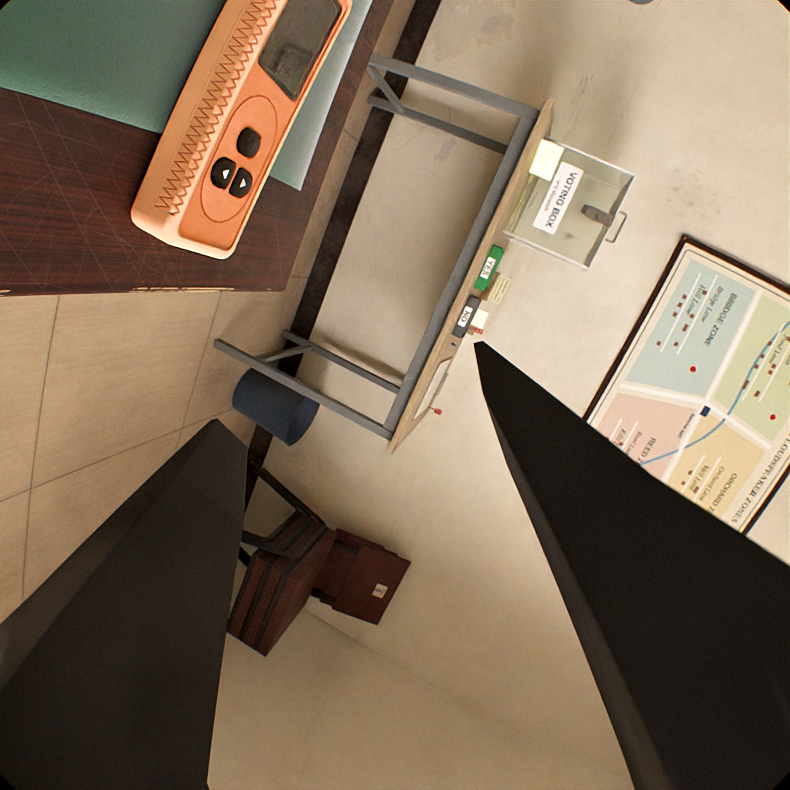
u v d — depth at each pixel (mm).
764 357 1625
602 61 1587
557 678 2123
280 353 1779
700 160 1566
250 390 1897
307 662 2152
